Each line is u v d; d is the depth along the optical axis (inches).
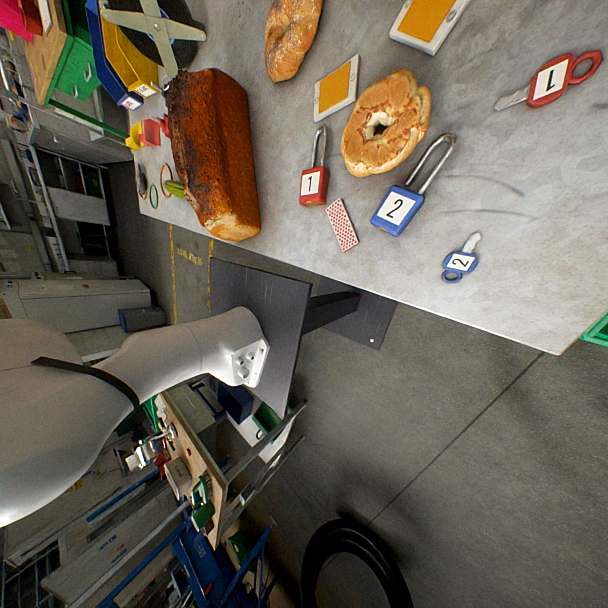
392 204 8.21
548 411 27.43
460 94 6.86
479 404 32.23
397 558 49.62
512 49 5.99
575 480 27.20
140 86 19.12
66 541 191.93
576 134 5.62
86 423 7.70
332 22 8.82
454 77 6.86
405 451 42.15
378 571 51.04
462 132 7.02
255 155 13.27
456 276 7.97
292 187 11.96
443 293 8.36
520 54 5.92
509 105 6.19
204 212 12.23
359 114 8.03
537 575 32.18
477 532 36.54
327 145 10.11
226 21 12.44
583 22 5.21
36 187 131.46
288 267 51.98
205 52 14.17
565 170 5.86
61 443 6.82
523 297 6.93
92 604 165.79
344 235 10.38
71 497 130.69
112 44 18.24
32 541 111.50
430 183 7.87
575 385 25.41
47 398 7.26
